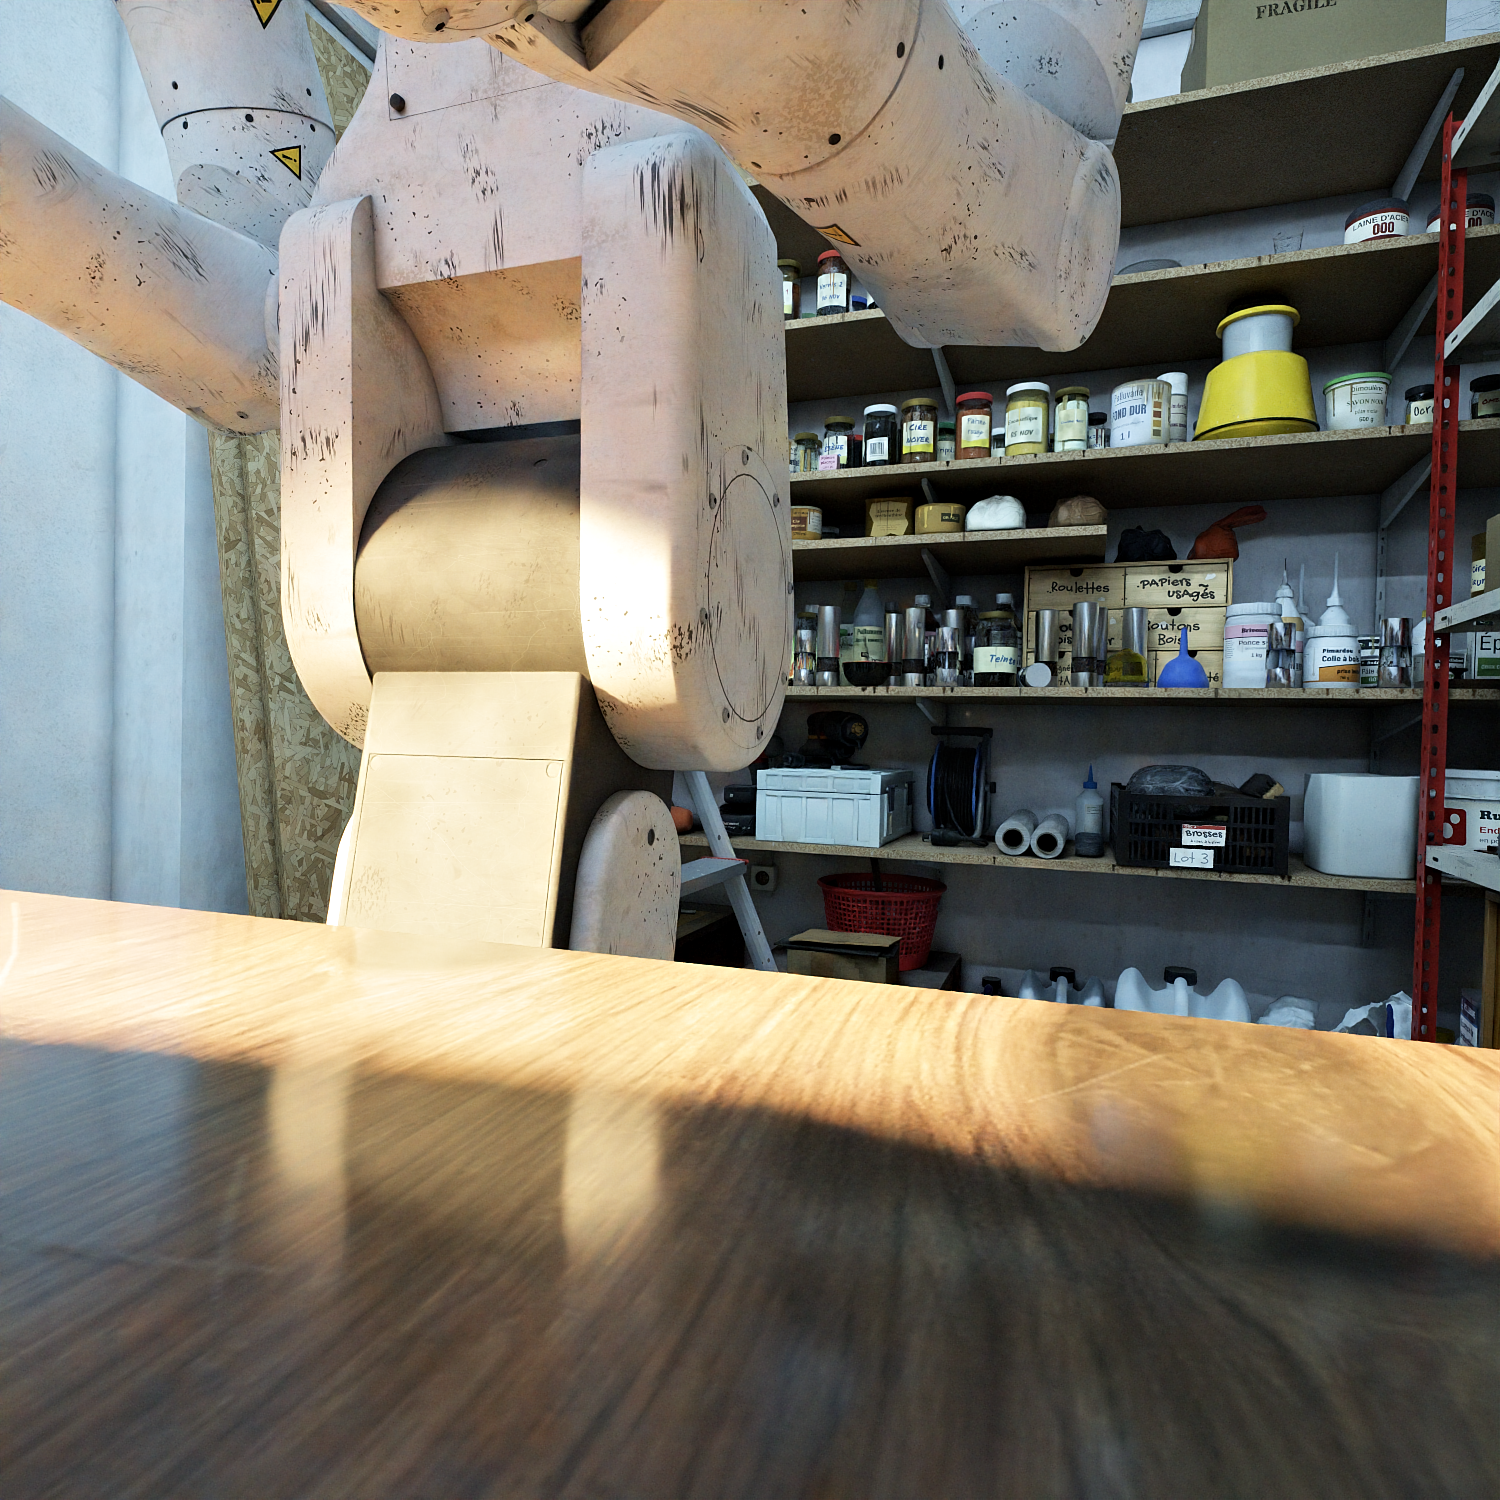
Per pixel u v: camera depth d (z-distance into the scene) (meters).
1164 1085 0.160
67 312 0.448
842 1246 0.107
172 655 1.923
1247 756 2.165
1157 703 2.078
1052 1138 0.137
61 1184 0.117
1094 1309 0.096
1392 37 1.727
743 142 0.299
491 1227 0.109
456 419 0.452
